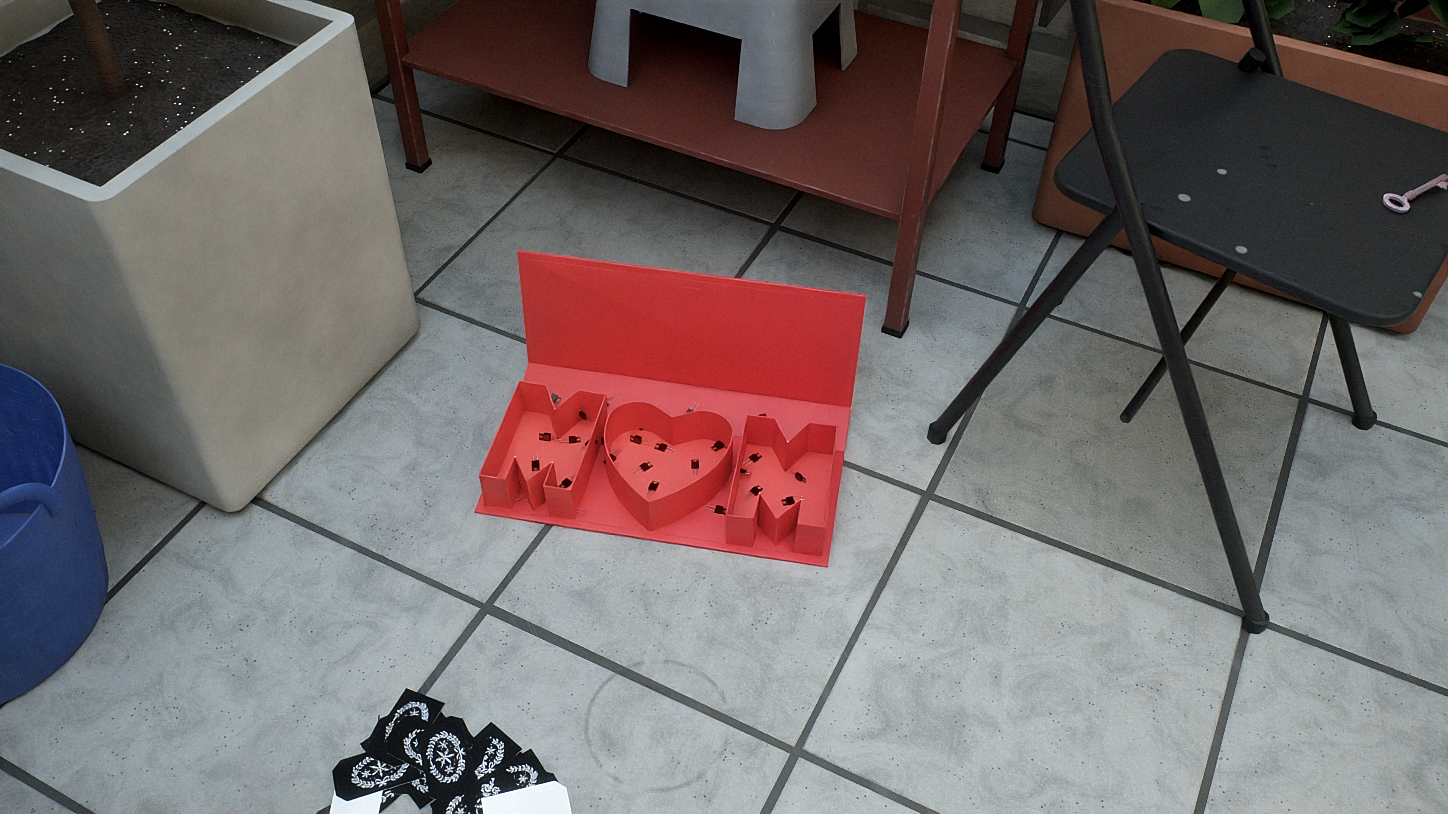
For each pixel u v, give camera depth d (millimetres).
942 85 1504
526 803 1310
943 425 1639
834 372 1643
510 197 2026
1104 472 1641
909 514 1587
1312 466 1652
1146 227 1262
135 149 1345
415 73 2273
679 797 1323
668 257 1926
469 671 1425
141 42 1491
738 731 1377
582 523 1566
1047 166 1902
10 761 1342
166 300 1319
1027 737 1375
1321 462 1657
